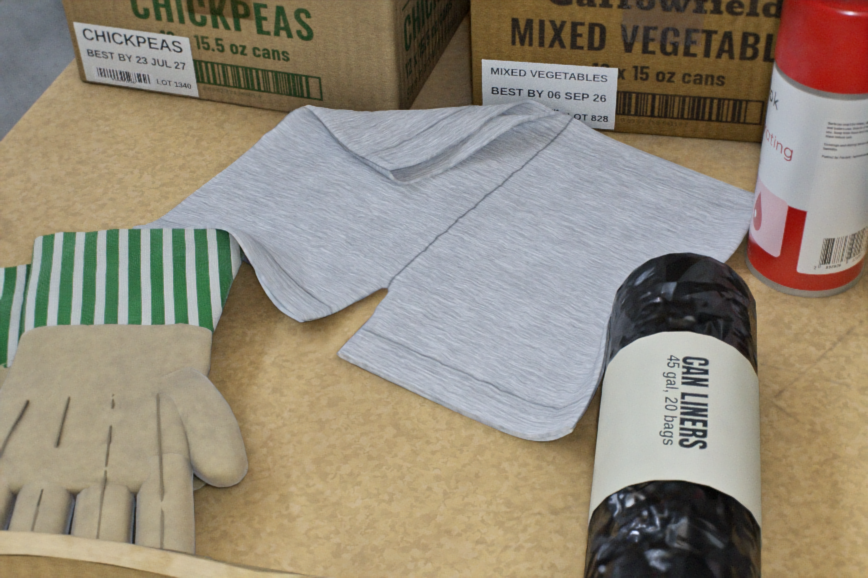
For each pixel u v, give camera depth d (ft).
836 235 2.330
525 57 2.755
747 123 2.759
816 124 2.196
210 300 2.315
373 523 2.055
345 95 2.855
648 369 1.973
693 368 1.949
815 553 1.983
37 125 2.939
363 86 2.826
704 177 2.678
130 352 2.201
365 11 2.706
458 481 2.114
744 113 2.745
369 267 2.494
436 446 2.172
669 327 2.029
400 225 2.591
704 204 2.611
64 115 2.966
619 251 2.509
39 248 2.447
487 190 2.670
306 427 2.215
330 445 2.182
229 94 2.951
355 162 2.759
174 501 1.961
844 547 1.990
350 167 2.746
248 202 2.666
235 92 2.942
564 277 2.457
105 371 2.169
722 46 2.657
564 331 2.345
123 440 2.061
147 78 2.990
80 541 1.368
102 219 2.669
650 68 2.718
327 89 2.860
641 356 2.003
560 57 2.740
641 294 2.121
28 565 1.376
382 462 2.150
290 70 2.858
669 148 2.790
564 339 2.330
